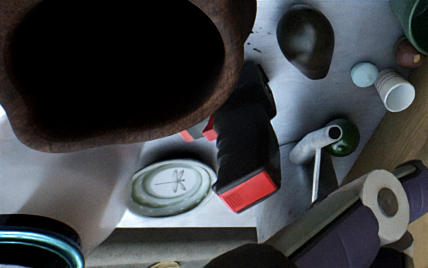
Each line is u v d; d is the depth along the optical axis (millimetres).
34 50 159
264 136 259
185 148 378
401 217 77
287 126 428
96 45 223
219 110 298
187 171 382
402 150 438
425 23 425
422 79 460
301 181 385
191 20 312
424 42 386
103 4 252
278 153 270
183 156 381
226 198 226
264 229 351
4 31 136
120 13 268
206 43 291
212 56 257
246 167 232
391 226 73
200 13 314
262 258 50
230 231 506
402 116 464
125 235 424
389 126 479
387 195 77
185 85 220
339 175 513
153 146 360
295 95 413
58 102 169
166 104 199
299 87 411
